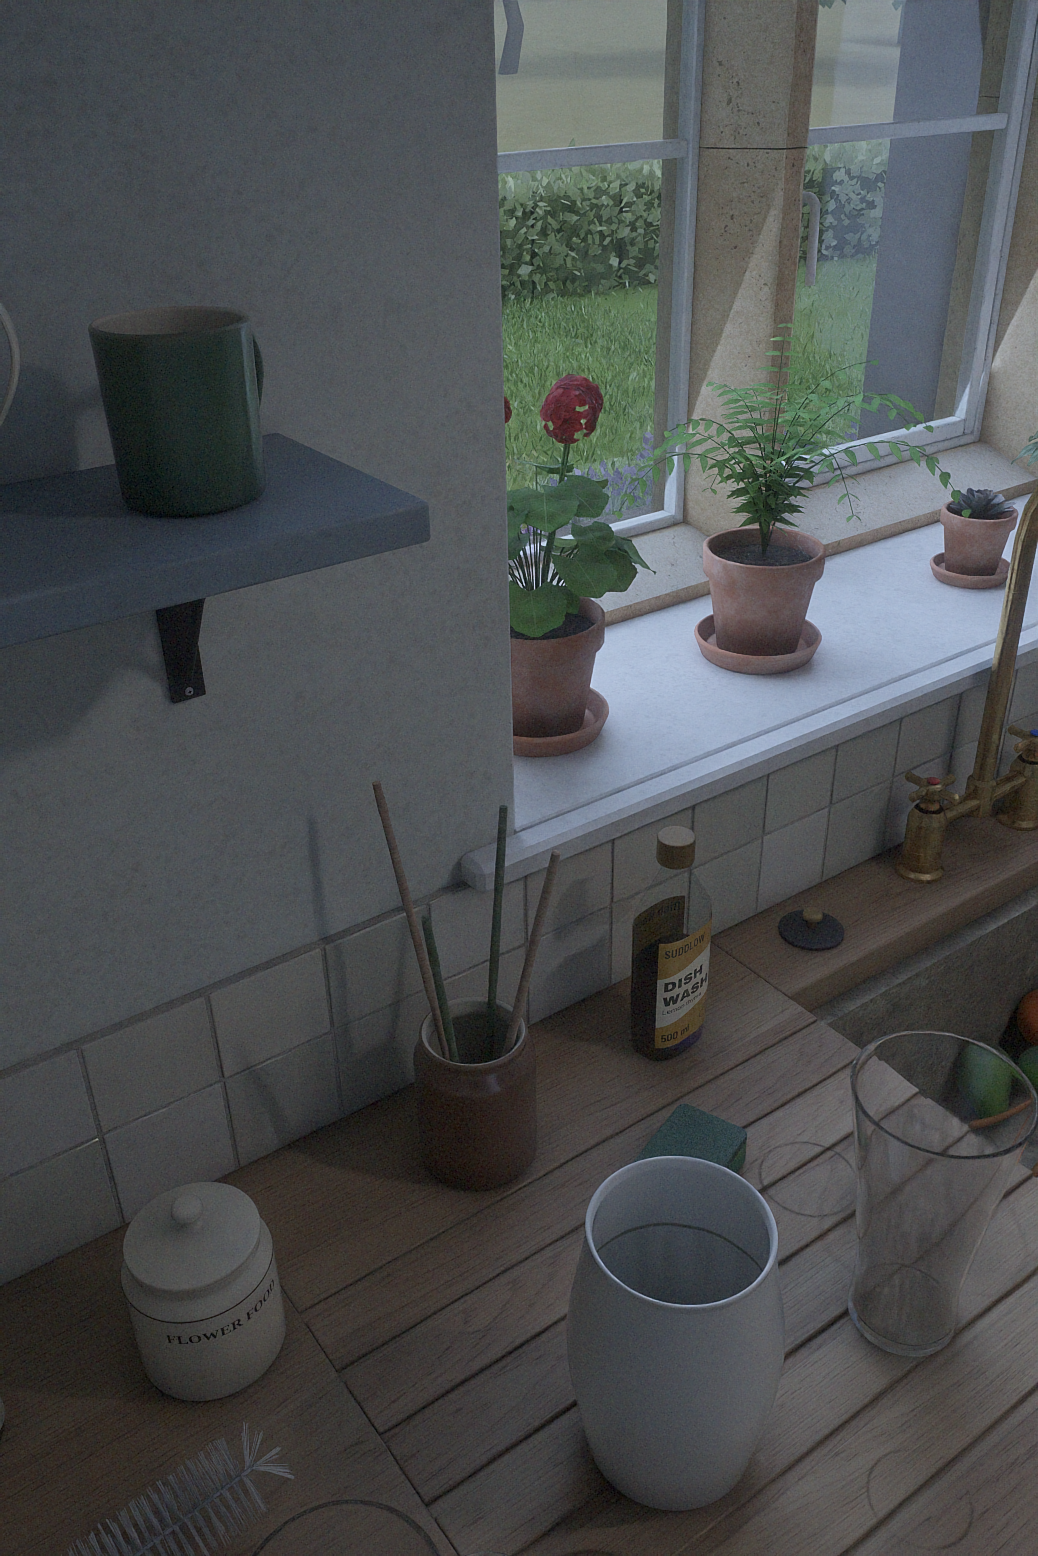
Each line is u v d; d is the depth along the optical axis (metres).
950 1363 0.916
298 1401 0.901
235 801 0.948
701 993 1.180
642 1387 0.756
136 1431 0.884
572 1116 1.132
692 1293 0.895
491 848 1.104
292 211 0.799
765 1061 1.187
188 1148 1.042
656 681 1.381
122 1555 0.811
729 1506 0.830
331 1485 0.848
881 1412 0.889
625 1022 1.238
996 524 1.544
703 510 1.616
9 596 0.604
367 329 0.859
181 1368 0.880
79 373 0.763
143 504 0.697
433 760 1.044
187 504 0.692
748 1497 0.836
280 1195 1.061
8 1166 0.947
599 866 1.198
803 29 1.338
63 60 0.694
